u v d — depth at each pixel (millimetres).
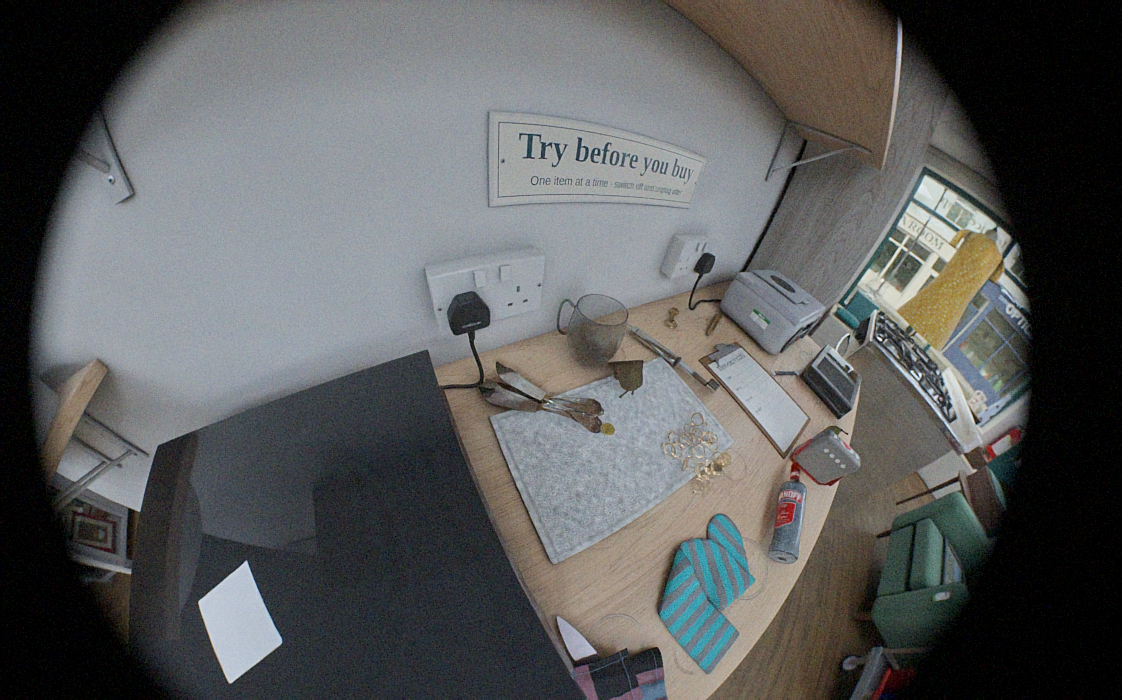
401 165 186
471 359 405
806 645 407
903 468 398
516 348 428
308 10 58
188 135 66
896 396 444
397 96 141
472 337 315
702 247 449
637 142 260
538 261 302
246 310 185
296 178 145
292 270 193
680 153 295
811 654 369
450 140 189
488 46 136
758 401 372
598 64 175
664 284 541
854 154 253
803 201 455
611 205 325
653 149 275
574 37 148
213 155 90
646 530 243
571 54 161
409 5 88
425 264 269
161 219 85
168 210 86
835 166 333
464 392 361
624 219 354
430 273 258
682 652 147
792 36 86
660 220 389
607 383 383
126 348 102
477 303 277
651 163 292
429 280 252
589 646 156
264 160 119
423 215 230
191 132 67
